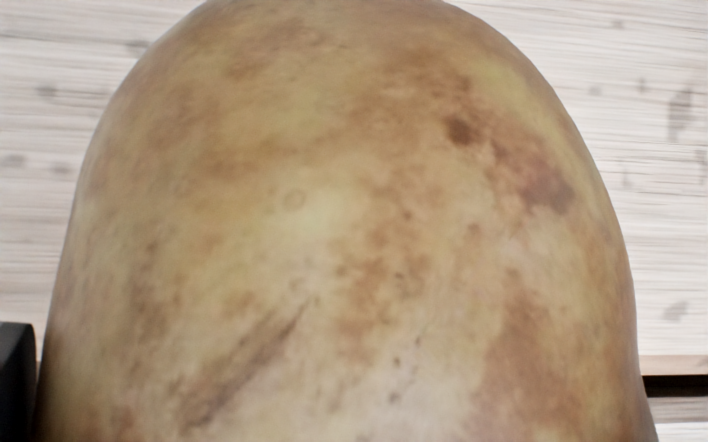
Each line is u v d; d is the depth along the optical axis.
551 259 0.108
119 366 0.102
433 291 0.102
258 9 0.117
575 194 0.113
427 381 0.099
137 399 0.100
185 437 0.098
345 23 0.115
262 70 0.110
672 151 0.212
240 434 0.097
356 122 0.107
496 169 0.109
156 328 0.101
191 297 0.101
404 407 0.098
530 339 0.104
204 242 0.102
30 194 0.173
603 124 0.207
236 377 0.098
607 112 0.207
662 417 0.214
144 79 0.115
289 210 0.102
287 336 0.099
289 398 0.098
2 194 0.171
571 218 0.111
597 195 0.116
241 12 0.117
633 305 0.118
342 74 0.110
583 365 0.107
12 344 0.110
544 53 0.202
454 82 0.112
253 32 0.114
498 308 0.103
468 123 0.110
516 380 0.102
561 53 0.204
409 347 0.100
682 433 0.215
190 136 0.107
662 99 0.211
